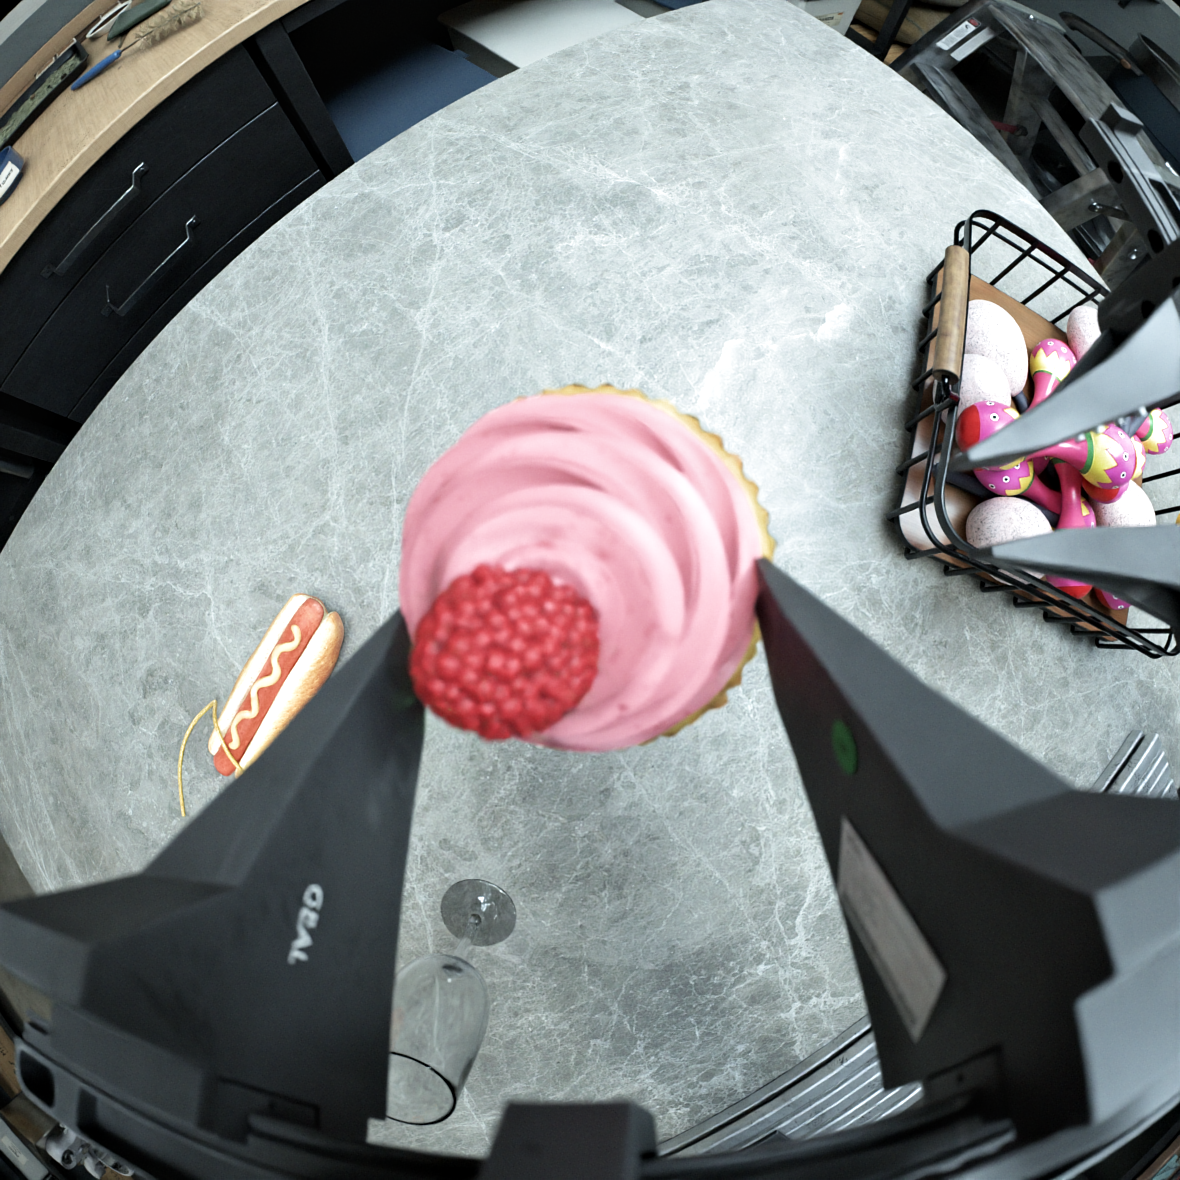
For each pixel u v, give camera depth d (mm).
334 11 769
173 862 56
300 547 440
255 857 57
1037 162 1020
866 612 437
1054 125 636
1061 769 434
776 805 435
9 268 349
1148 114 535
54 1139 488
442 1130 431
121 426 443
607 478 81
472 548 71
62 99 310
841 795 73
